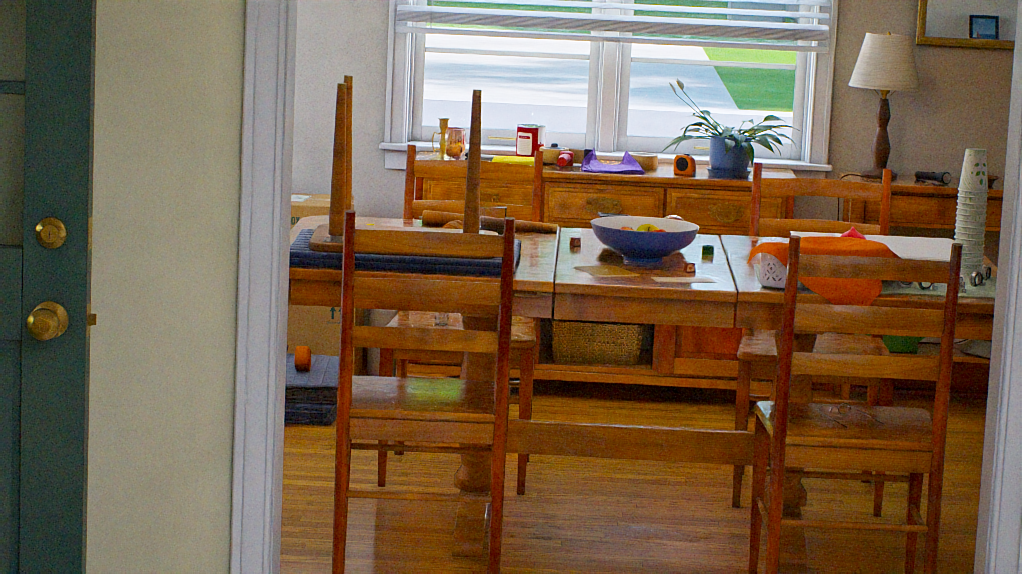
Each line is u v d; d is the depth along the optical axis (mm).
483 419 6092
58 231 4249
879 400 7044
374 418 6093
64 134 4235
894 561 6636
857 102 8719
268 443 4553
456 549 6487
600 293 6224
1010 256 4466
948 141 8730
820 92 8705
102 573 4618
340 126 6295
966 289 6374
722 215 8351
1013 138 4488
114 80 4470
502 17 8637
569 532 6779
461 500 6112
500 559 6134
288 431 7831
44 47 4214
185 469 4580
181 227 4508
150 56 4461
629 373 8470
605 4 8648
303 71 8767
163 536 4602
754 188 7407
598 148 8827
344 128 6301
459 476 6787
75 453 4323
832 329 6280
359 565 6364
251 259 4498
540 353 8667
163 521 4598
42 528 4349
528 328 7276
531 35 8642
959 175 8748
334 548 6112
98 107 4479
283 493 7057
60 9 4202
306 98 8782
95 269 4526
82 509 4339
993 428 4546
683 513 7040
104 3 4448
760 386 8454
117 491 4591
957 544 6839
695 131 8340
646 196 8352
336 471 6098
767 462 6774
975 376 8844
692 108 8387
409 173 7454
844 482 7496
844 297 6204
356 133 8796
